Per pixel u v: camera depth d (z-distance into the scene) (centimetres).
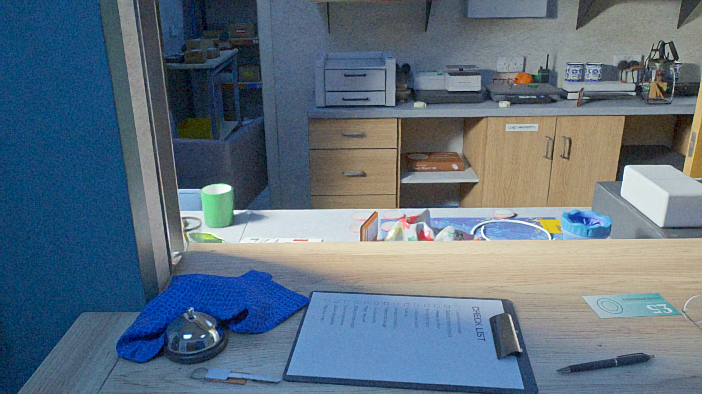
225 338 83.3
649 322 85.7
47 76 78.0
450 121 343.6
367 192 304.1
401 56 331.3
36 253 87.3
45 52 76.9
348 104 291.7
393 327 84.5
